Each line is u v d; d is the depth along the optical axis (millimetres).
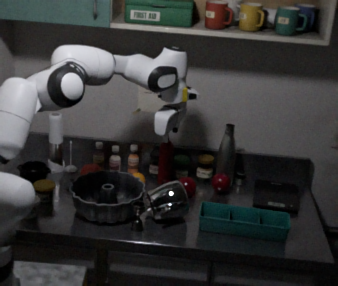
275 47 2064
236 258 1727
